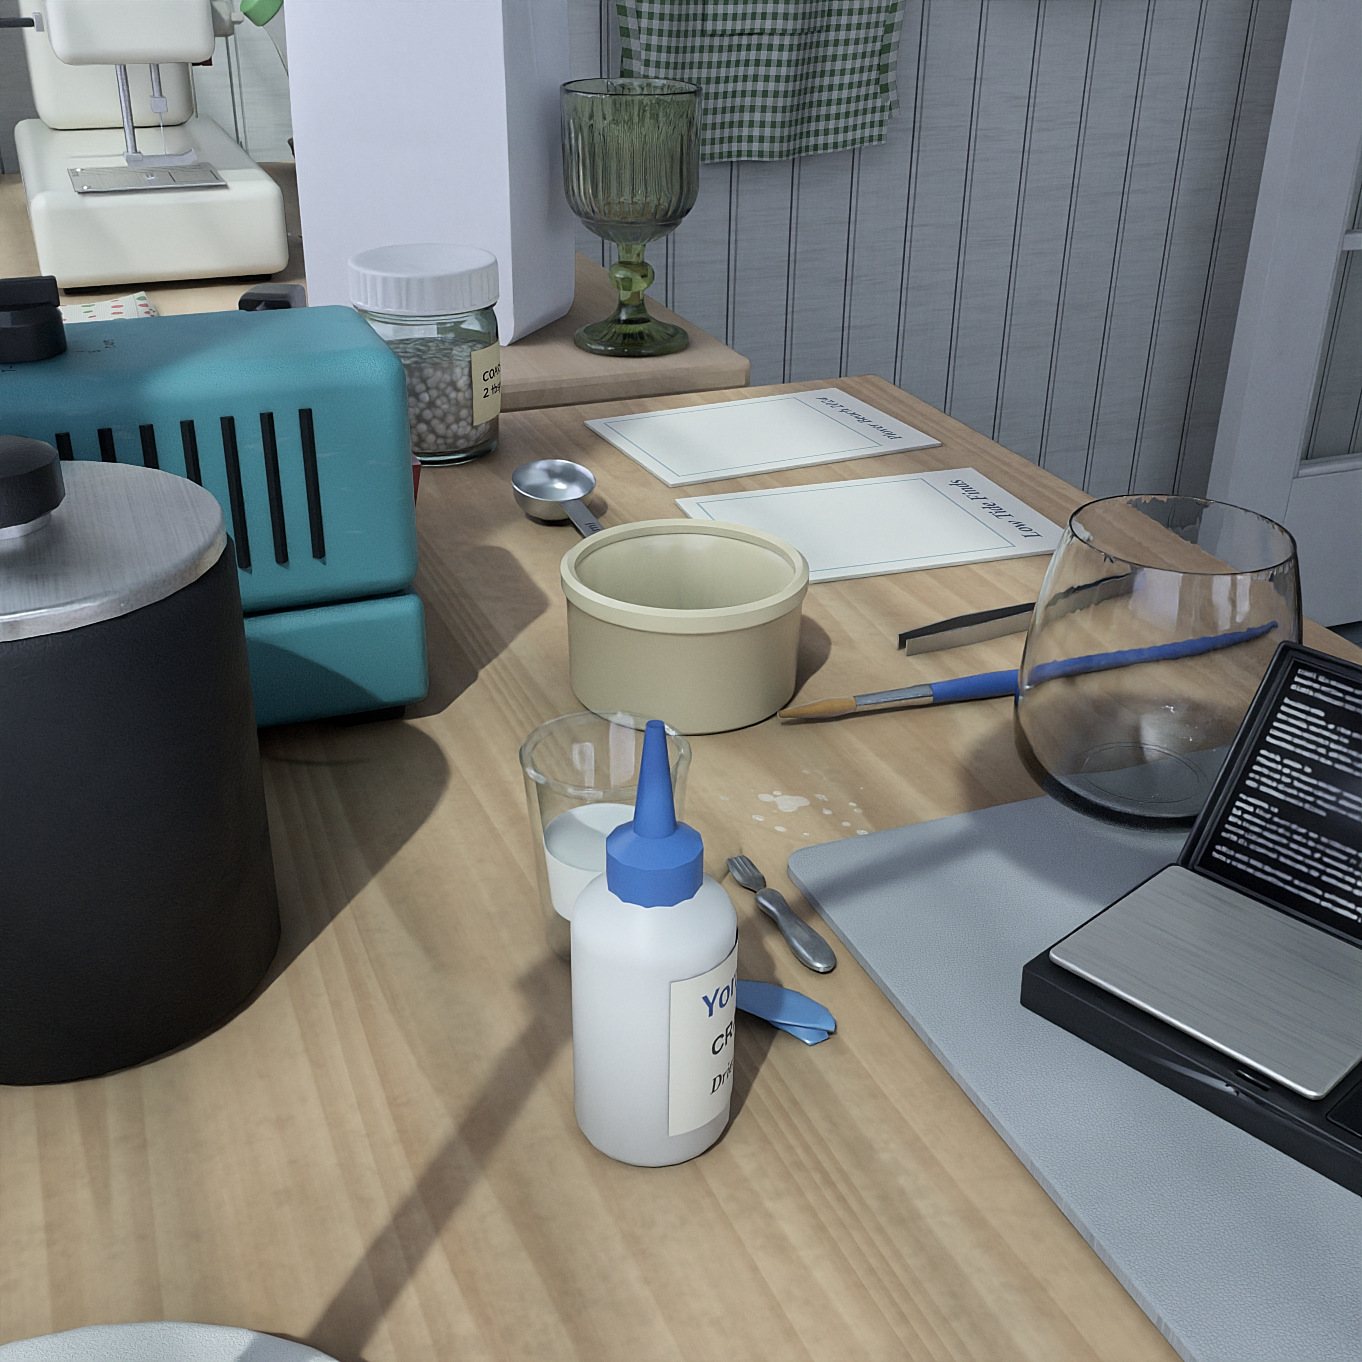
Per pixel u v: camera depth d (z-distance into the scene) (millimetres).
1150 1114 389
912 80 1959
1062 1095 395
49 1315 336
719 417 886
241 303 951
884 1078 406
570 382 963
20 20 1097
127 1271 347
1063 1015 415
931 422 890
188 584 374
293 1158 378
